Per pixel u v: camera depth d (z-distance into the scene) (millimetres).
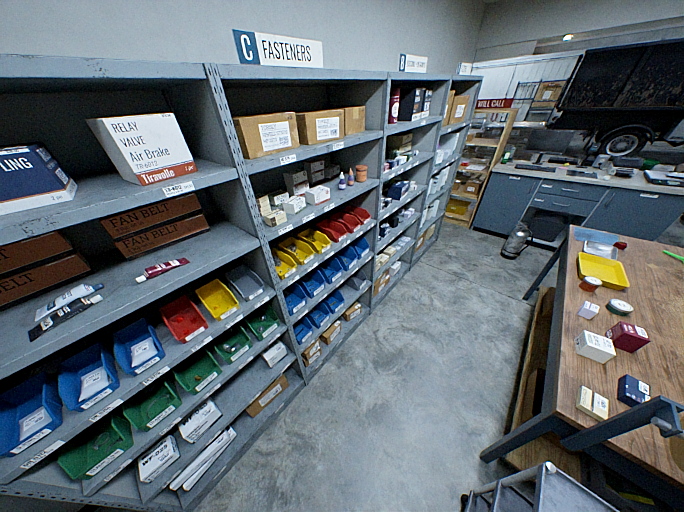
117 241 736
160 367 767
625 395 787
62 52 644
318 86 1295
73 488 718
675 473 655
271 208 1112
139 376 745
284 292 1425
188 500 1182
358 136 1099
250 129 753
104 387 708
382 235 1920
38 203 498
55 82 450
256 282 1090
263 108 1107
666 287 1228
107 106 729
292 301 1372
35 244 627
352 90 1239
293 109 1231
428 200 2384
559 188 2558
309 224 1578
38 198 495
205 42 870
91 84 519
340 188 1260
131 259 793
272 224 936
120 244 754
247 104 1045
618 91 5409
